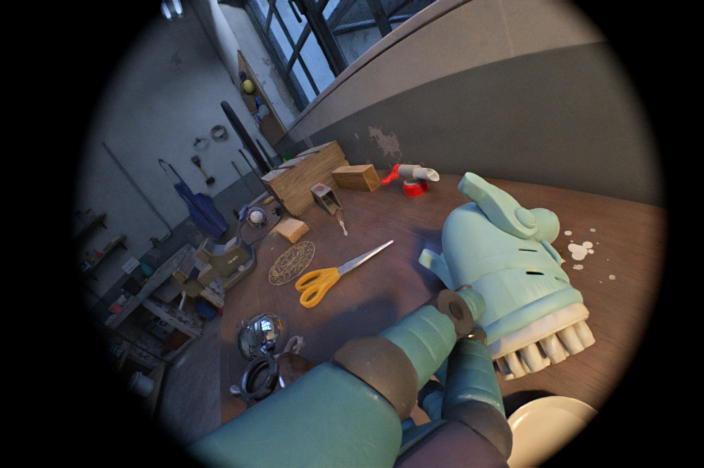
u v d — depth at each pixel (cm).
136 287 113.8
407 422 7.2
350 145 71.0
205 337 154.3
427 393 7.9
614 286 11.2
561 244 17.9
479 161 35.0
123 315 101.8
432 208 35.5
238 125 77.8
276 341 22.4
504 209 13.1
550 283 9.2
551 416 7.4
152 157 133.6
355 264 30.6
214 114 161.2
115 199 116.4
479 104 27.5
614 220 15.4
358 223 42.5
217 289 172.6
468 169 38.4
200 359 129.7
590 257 14.7
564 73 15.0
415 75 32.7
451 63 26.0
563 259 16.5
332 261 35.1
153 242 144.8
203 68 138.0
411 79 34.0
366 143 62.1
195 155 159.7
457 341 6.3
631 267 11.0
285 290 33.6
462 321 5.2
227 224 199.6
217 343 141.4
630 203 15.2
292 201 61.0
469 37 20.9
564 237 18.3
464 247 14.9
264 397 10.4
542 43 14.7
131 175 123.4
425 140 42.5
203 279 42.0
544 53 15.3
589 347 9.4
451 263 16.3
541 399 8.1
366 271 29.5
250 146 83.7
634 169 13.6
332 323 23.8
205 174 169.0
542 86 18.3
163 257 159.5
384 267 28.6
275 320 24.8
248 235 72.3
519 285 10.1
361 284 27.7
